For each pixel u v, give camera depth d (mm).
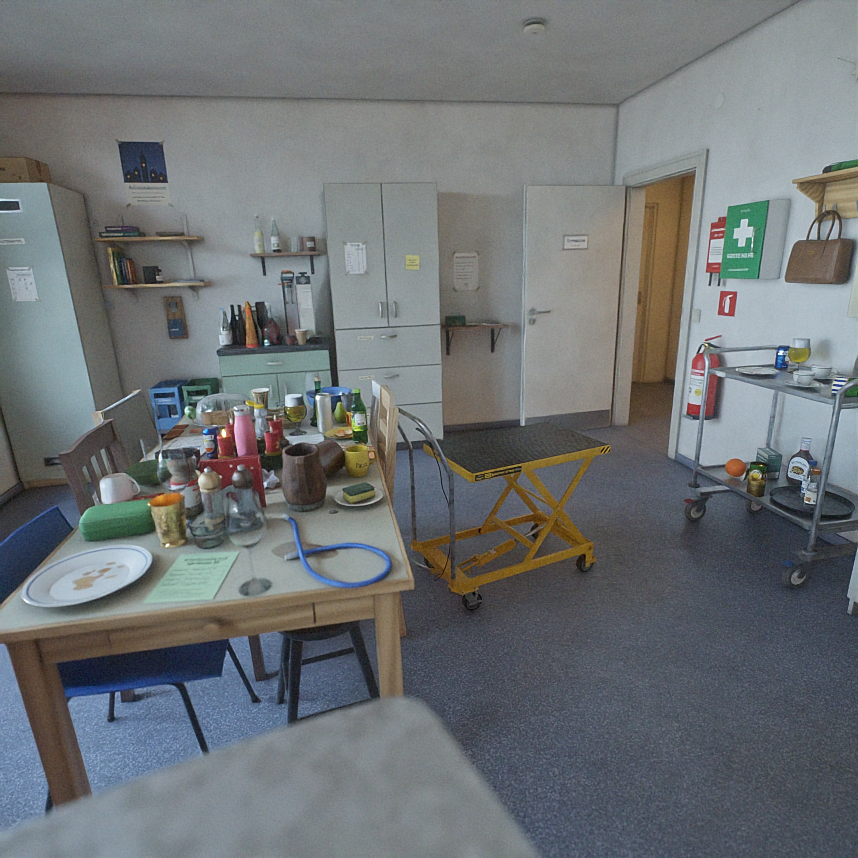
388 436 1936
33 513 3459
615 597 2391
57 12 2568
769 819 1426
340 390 2821
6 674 2046
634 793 1507
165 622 1192
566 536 2716
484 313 4648
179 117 3854
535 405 4612
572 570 2612
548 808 1474
